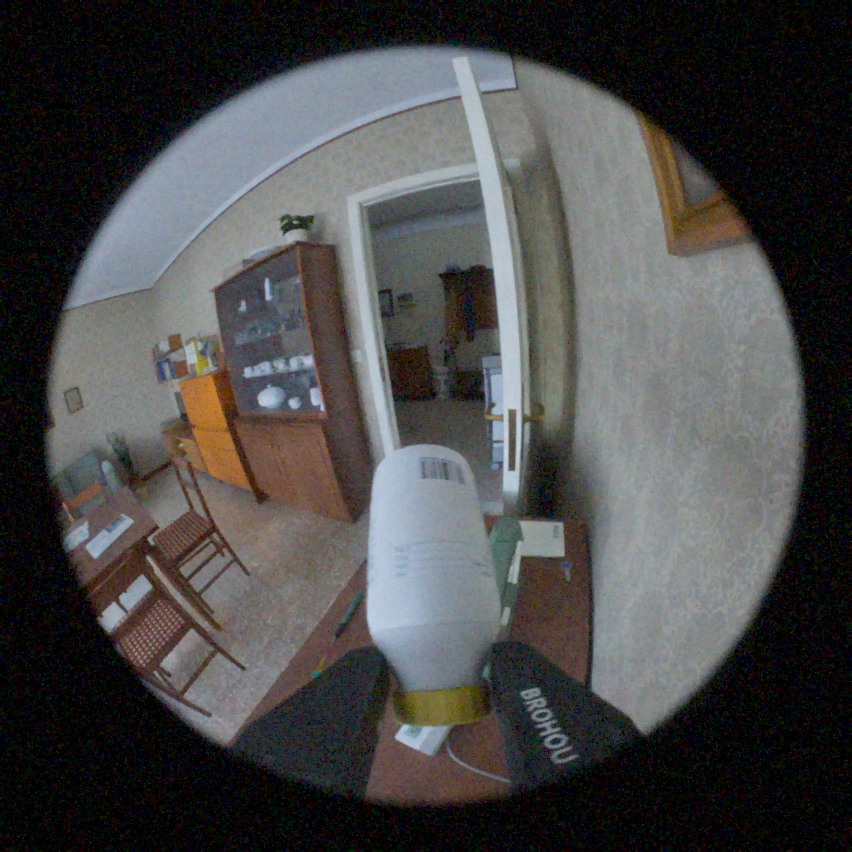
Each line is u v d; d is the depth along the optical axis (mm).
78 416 1727
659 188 124
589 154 289
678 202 110
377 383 1828
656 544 219
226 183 1337
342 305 1699
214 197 1455
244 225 1672
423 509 125
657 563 205
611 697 178
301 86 631
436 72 685
